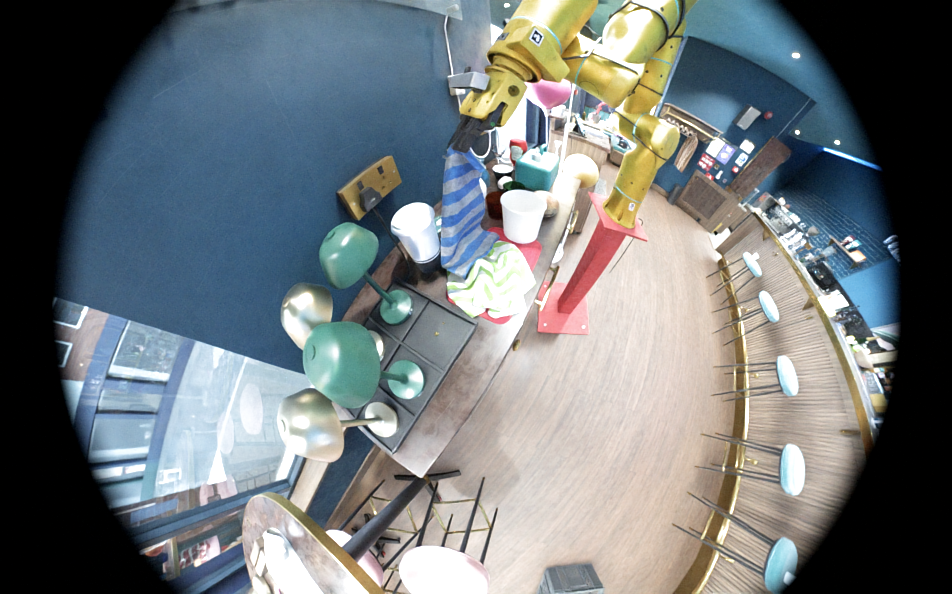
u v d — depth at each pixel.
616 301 1.329
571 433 0.950
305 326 0.181
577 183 0.647
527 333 1.307
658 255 1.492
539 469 0.853
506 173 0.620
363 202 0.318
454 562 0.180
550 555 0.395
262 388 0.276
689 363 0.924
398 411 0.335
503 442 0.988
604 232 0.629
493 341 0.404
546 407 1.068
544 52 0.084
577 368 1.155
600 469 0.749
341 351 0.149
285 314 0.164
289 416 0.105
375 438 0.297
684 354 0.980
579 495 0.671
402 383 0.338
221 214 0.081
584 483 0.719
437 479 0.814
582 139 0.819
